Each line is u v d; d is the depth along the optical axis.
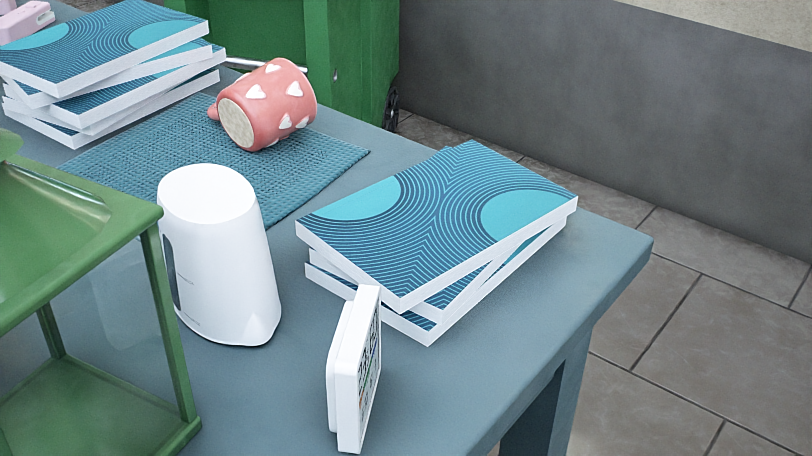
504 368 0.576
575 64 2.037
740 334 1.689
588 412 1.507
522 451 0.837
